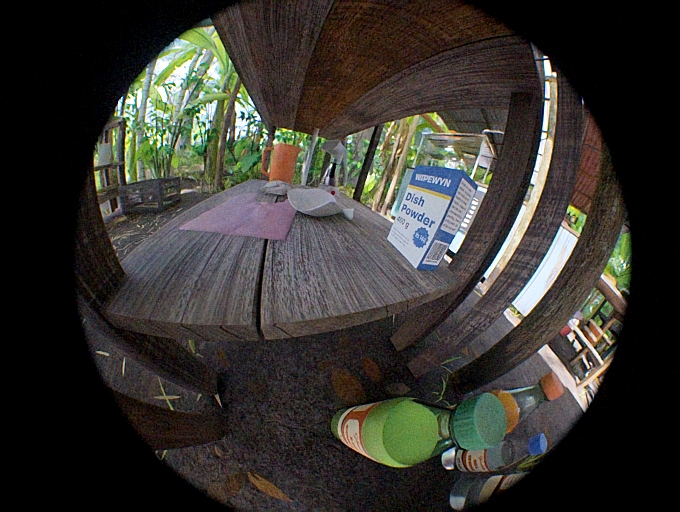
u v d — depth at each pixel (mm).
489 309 164
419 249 192
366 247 209
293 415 154
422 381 266
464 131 1669
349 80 223
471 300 699
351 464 90
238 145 1199
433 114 2691
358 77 204
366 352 322
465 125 1499
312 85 259
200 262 84
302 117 548
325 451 107
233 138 1229
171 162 860
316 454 99
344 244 196
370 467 85
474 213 1053
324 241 186
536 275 559
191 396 88
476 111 1031
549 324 92
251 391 163
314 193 334
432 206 172
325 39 81
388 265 180
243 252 117
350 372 266
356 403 204
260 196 308
